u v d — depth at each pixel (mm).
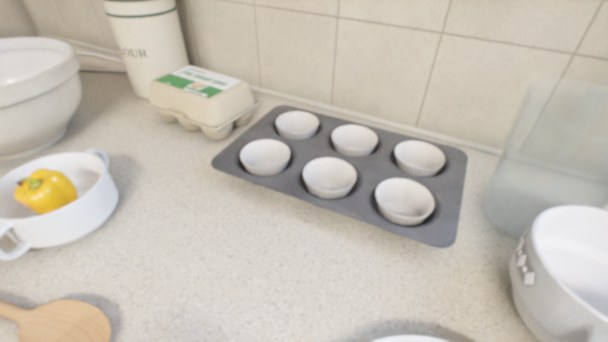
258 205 376
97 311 261
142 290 289
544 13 353
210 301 282
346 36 476
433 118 486
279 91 597
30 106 382
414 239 307
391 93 495
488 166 444
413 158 441
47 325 257
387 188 371
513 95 416
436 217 331
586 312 196
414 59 449
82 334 252
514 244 338
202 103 435
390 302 285
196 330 262
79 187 382
